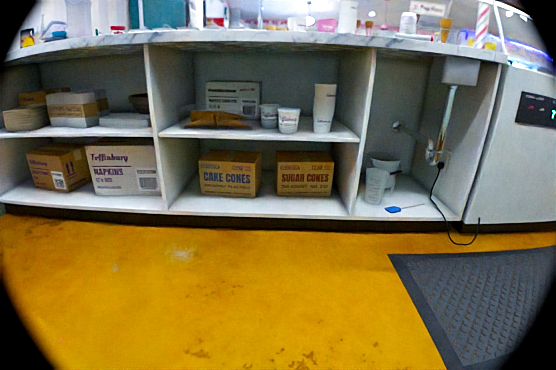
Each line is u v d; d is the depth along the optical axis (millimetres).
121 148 1260
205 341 746
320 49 1171
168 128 1184
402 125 1590
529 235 1266
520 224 1287
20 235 1138
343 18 1106
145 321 793
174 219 1306
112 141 1326
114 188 1339
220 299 901
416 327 796
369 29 1307
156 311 834
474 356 664
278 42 943
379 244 1223
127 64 1513
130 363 655
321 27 995
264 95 1583
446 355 688
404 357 700
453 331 758
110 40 918
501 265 1041
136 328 765
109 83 1555
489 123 1075
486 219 1215
